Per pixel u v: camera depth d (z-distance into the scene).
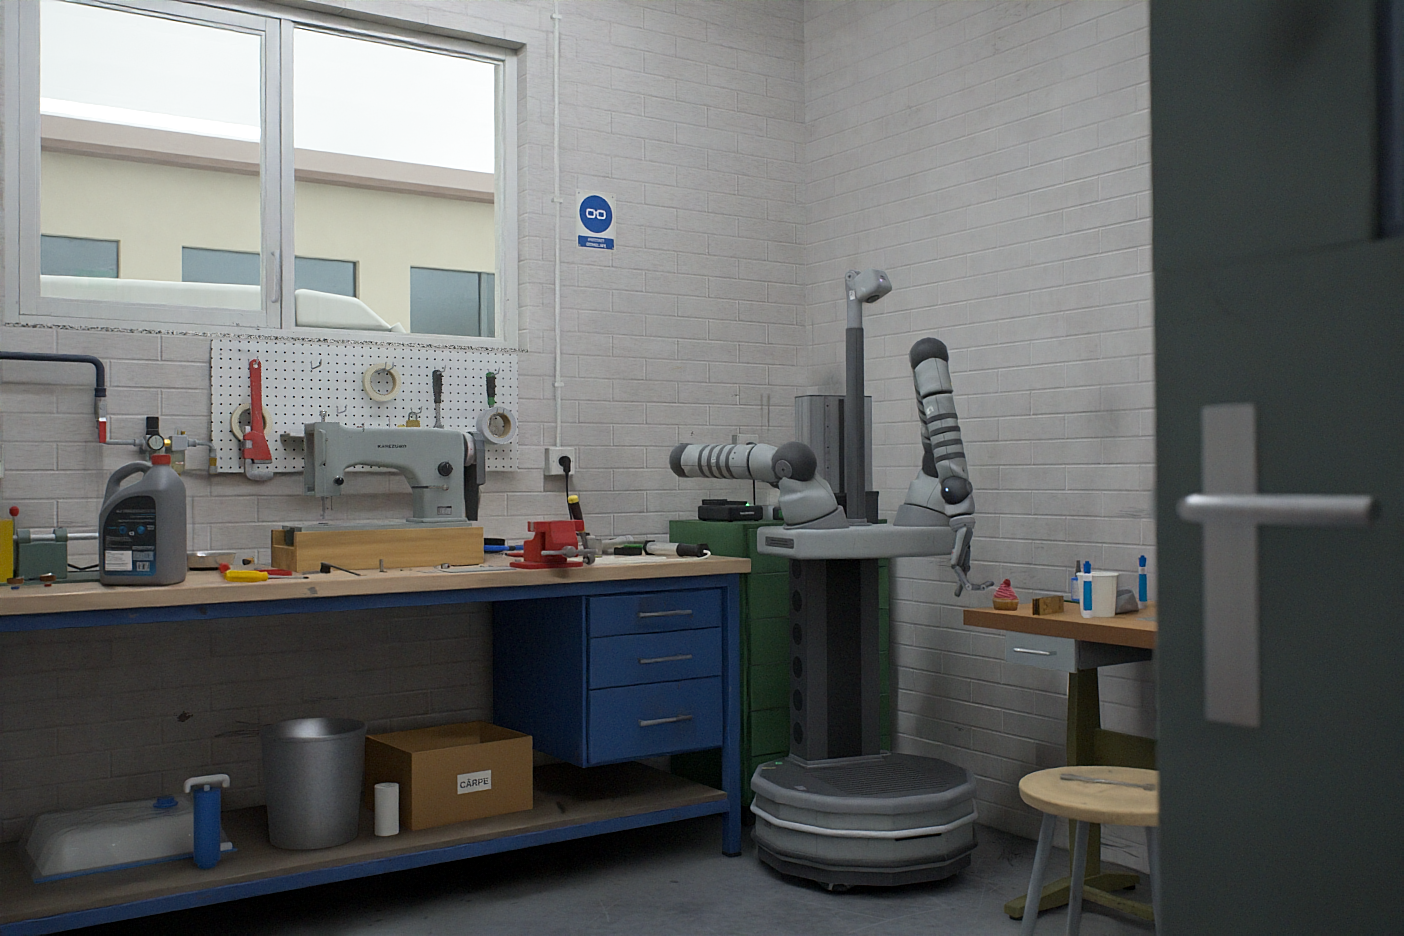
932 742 4.306
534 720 3.792
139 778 3.565
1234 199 0.910
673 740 3.688
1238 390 0.907
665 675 3.676
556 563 3.457
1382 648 0.827
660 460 4.500
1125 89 3.670
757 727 4.095
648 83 4.493
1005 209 4.042
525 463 4.218
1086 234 3.783
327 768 3.242
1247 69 0.902
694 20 4.601
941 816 3.449
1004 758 4.044
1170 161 0.951
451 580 3.293
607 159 4.400
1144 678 3.616
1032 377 3.951
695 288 4.589
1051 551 3.890
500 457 4.143
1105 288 3.727
